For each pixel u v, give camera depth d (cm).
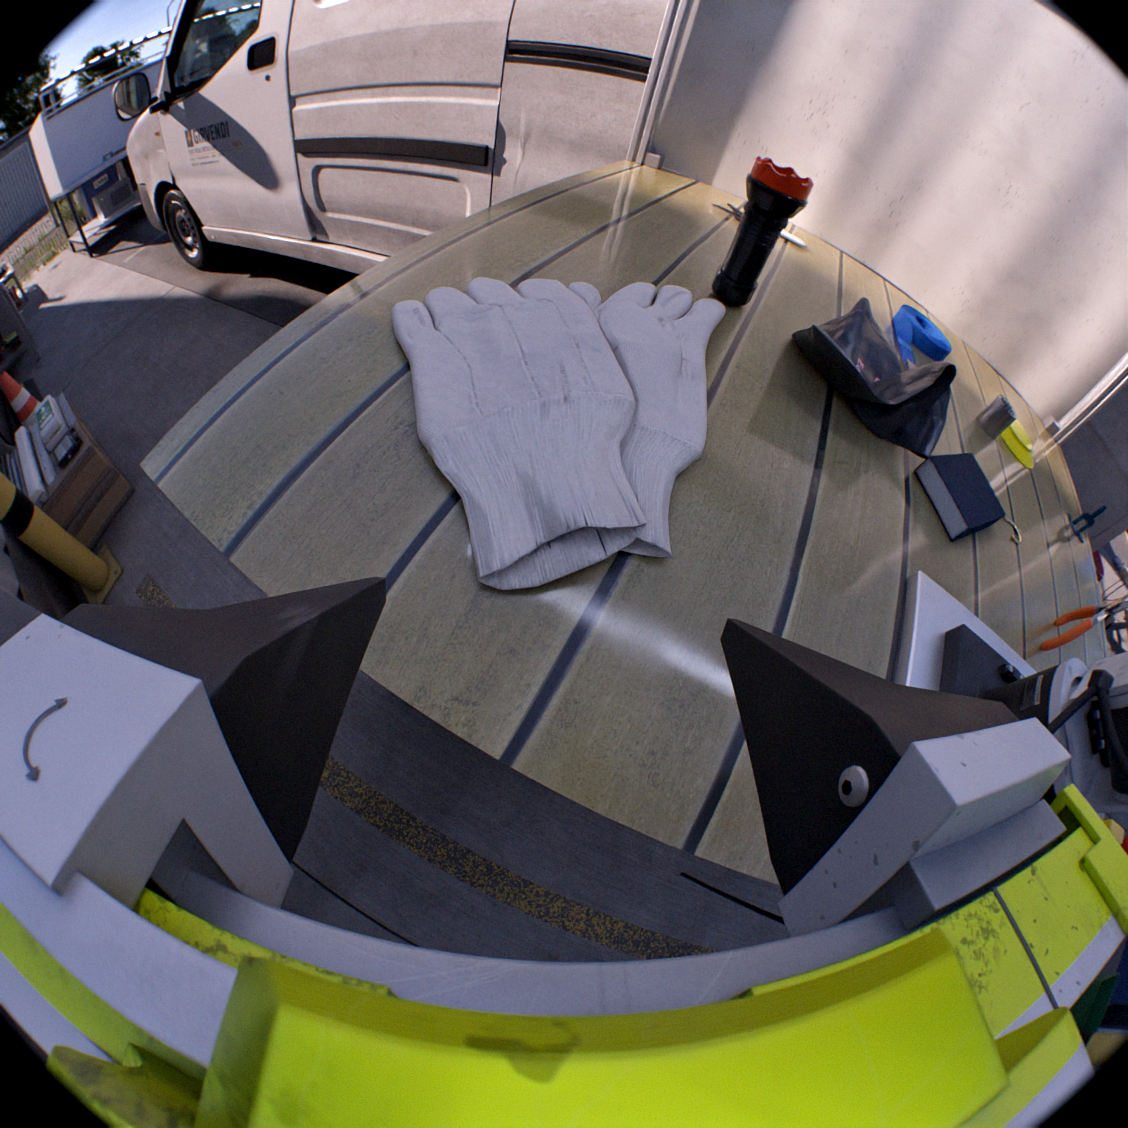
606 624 21.8
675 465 25.6
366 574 20.9
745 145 49.6
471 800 91.9
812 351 31.4
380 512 22.5
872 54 24.4
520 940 78.1
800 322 38.9
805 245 50.8
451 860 84.7
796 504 27.3
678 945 81.0
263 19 38.1
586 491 22.0
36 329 136.4
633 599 22.6
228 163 92.9
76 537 85.8
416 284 31.8
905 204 43.4
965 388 44.1
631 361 27.3
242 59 50.5
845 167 43.9
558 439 23.6
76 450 77.8
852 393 30.5
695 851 17.5
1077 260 27.4
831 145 42.0
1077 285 30.4
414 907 77.8
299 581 20.1
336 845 80.9
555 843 90.3
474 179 83.4
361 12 41.8
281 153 86.7
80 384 121.5
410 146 77.8
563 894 84.9
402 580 21.1
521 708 19.5
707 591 23.4
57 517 76.3
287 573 20.2
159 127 73.8
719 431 28.8
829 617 24.0
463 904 80.3
